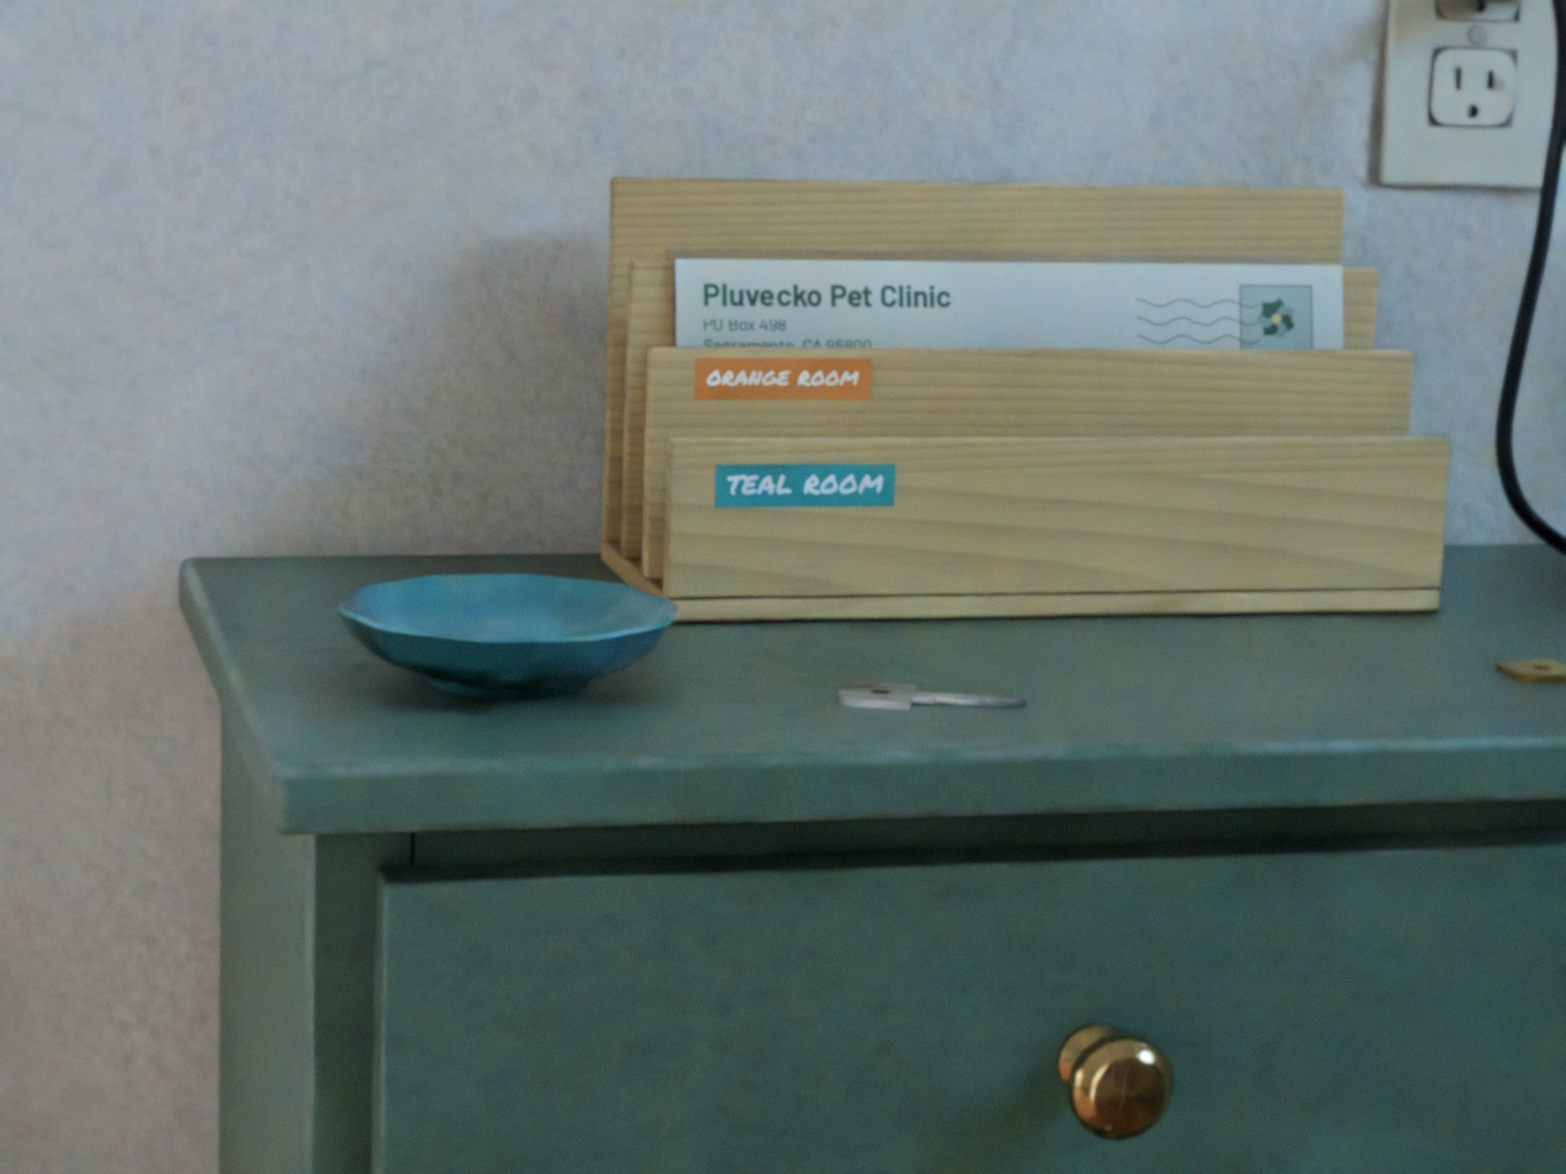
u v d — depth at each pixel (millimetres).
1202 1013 1060
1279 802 1037
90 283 1255
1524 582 1297
